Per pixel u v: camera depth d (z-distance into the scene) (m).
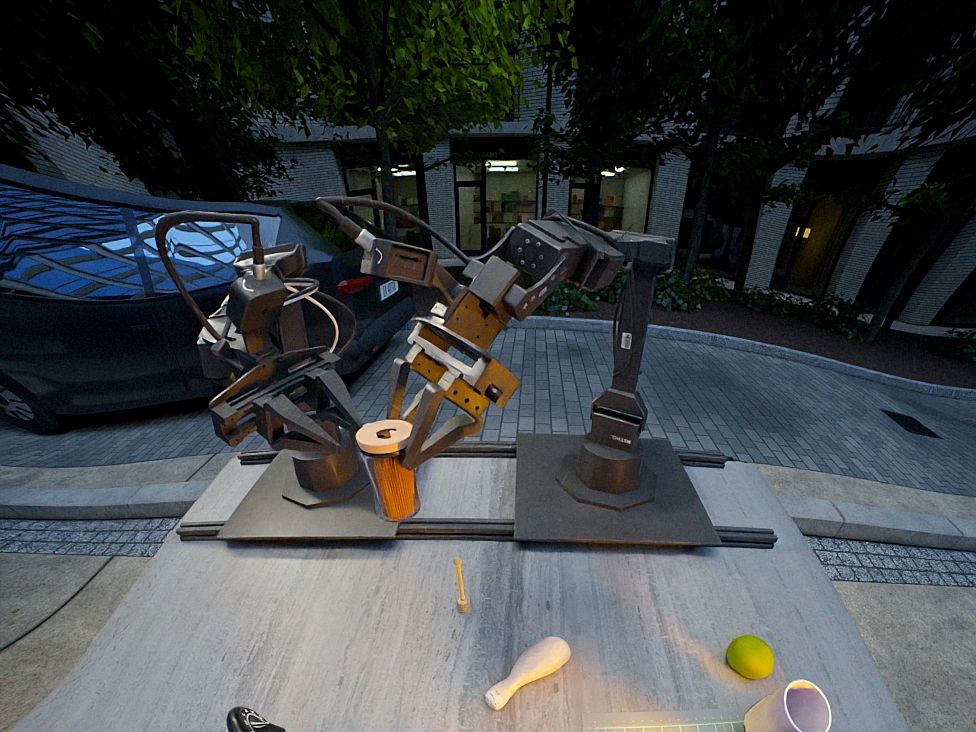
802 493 2.145
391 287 2.917
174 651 0.546
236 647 0.560
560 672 0.553
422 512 0.785
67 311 2.092
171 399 2.591
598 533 0.696
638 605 0.636
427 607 0.625
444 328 0.278
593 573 0.682
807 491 2.165
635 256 0.425
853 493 2.197
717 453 0.923
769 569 0.698
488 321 0.297
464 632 0.595
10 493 1.886
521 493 0.771
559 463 0.848
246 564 0.681
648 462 0.864
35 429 2.750
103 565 1.639
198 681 0.515
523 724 0.501
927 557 1.805
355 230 0.209
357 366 2.633
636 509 0.746
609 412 0.717
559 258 0.276
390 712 0.506
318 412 0.382
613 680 0.545
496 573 0.677
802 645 0.583
